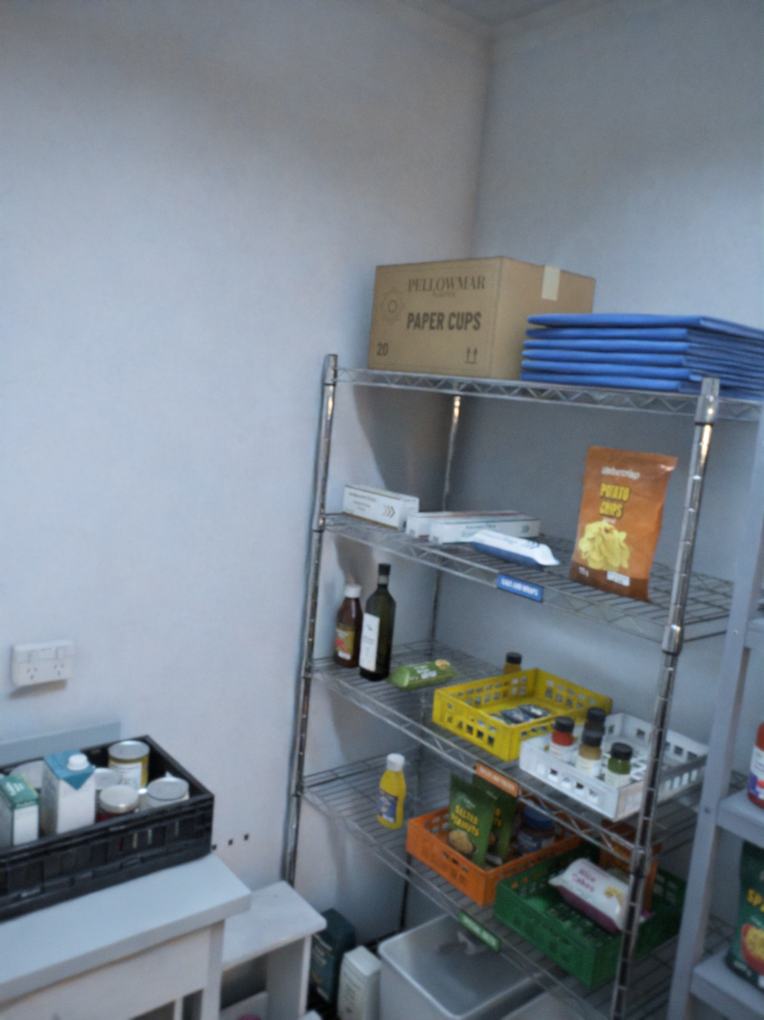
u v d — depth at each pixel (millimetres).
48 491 1707
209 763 2063
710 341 1397
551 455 2104
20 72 1546
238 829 2153
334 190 2008
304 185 1955
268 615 2098
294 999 2025
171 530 1893
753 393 1509
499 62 2212
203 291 1843
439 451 2369
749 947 1360
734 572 1736
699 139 1777
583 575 1519
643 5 1869
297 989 2014
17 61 1540
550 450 2106
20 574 1700
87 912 1333
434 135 2168
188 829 1483
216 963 1438
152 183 1733
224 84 1793
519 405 2183
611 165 1949
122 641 1864
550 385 1490
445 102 2172
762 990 1345
